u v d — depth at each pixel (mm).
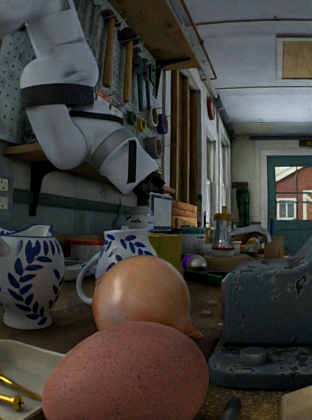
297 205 4710
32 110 435
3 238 286
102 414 104
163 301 226
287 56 2450
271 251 865
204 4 1861
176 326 230
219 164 3784
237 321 230
